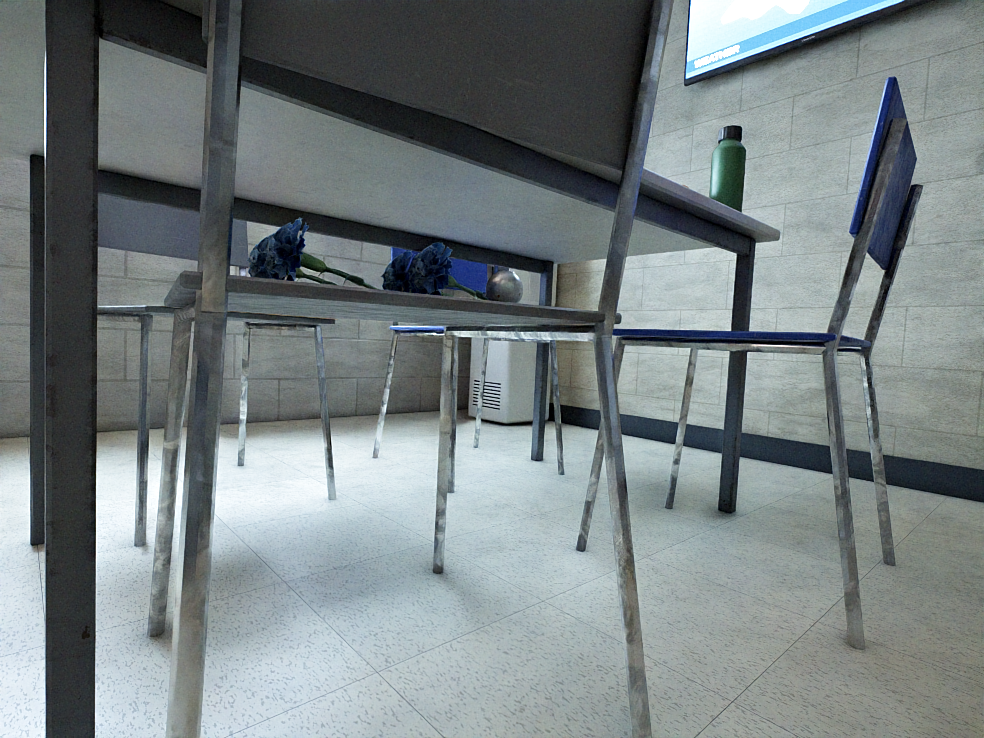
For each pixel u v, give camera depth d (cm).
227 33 32.9
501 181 97.1
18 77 64.6
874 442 108.2
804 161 197.6
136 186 105.5
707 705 62.4
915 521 138.5
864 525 133.2
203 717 56.6
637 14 51.0
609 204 93.9
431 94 42.1
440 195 108.4
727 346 90.3
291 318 121.8
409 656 69.3
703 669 69.5
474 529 117.3
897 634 80.7
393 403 289.8
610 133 52.4
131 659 65.9
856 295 185.5
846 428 187.8
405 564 97.4
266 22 35.2
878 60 180.5
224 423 233.0
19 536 101.7
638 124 52.4
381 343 282.1
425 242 152.0
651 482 166.3
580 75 49.1
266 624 75.2
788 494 159.7
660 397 242.0
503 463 182.9
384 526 116.5
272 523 115.1
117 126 79.0
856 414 185.5
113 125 78.7
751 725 59.4
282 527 113.0
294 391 252.7
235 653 68.1
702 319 227.1
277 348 245.9
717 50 214.6
